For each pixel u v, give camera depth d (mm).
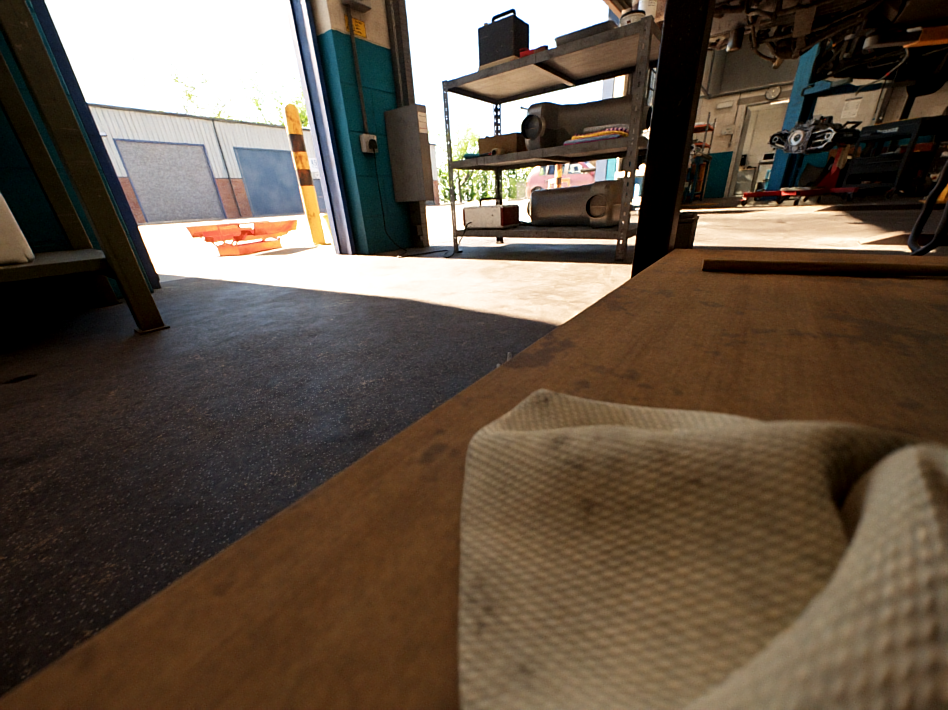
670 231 534
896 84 5522
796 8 2291
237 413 560
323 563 97
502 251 2116
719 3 2482
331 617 84
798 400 157
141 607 88
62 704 71
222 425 530
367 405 562
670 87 475
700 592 73
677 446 84
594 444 97
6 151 1133
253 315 1085
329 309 1105
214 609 87
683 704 61
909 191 5328
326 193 2218
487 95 2075
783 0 2407
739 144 9411
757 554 70
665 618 73
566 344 229
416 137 2069
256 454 463
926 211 1364
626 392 171
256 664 76
